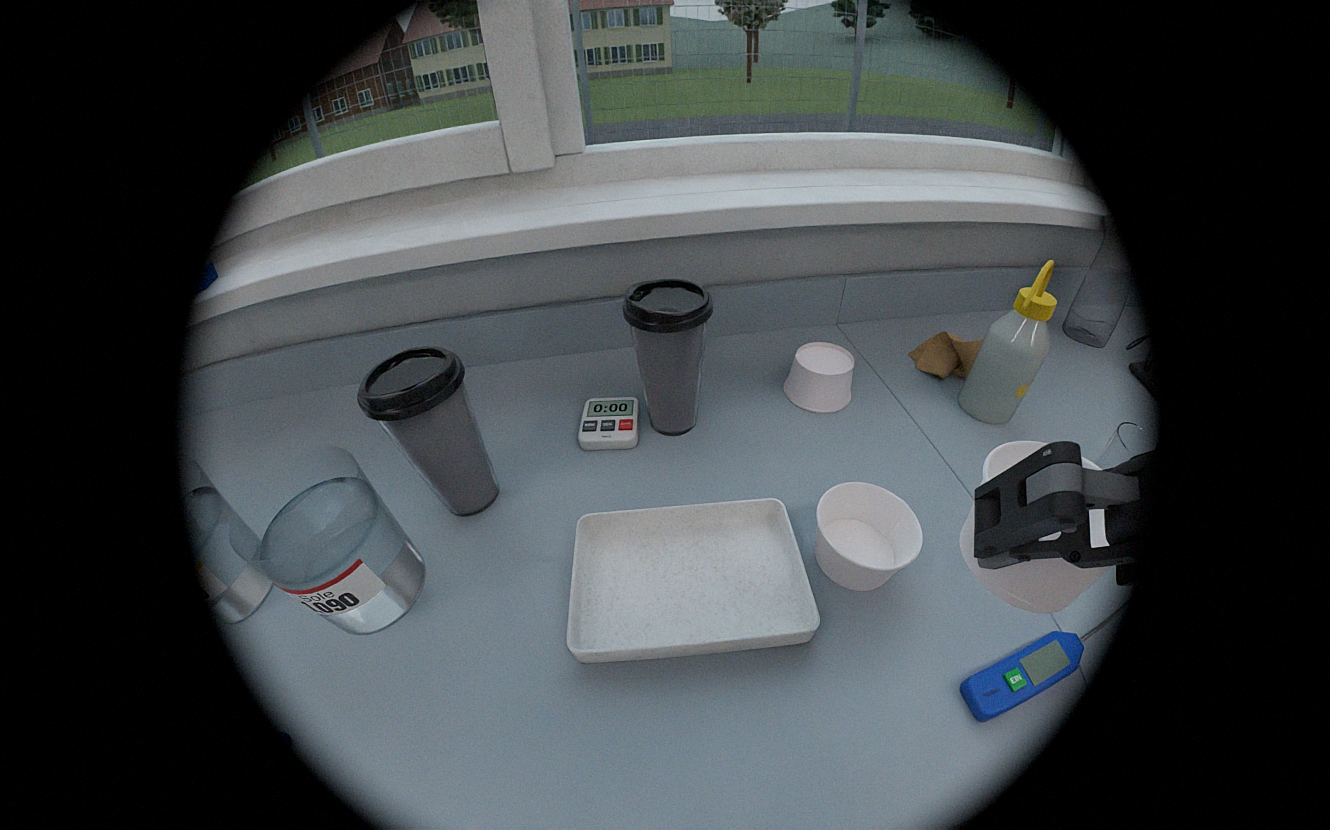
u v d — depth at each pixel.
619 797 0.269
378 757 0.283
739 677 0.326
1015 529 0.135
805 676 0.323
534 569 0.402
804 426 0.526
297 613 0.369
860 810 0.253
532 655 0.344
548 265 0.587
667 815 0.260
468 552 0.418
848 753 0.281
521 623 0.364
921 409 0.538
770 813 0.258
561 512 0.449
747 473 0.476
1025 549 0.156
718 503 0.411
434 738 0.296
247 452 0.540
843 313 0.684
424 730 0.300
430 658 0.342
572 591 0.353
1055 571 0.178
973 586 0.364
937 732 0.283
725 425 0.534
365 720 0.303
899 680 0.314
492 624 0.364
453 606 0.377
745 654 0.338
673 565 0.395
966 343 0.543
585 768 0.283
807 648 0.338
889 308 0.689
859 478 0.463
